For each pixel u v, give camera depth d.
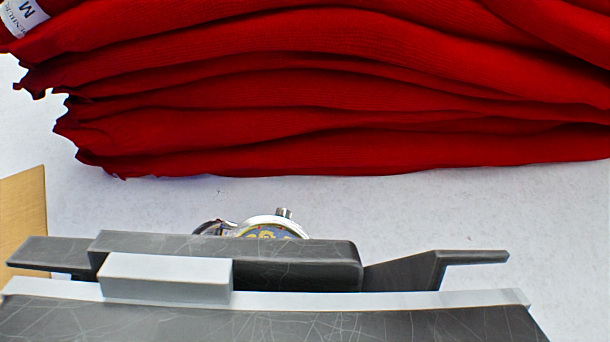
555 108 0.333
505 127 0.371
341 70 0.289
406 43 0.256
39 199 0.349
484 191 0.374
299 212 0.354
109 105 0.306
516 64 0.277
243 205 0.358
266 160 0.344
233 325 0.058
